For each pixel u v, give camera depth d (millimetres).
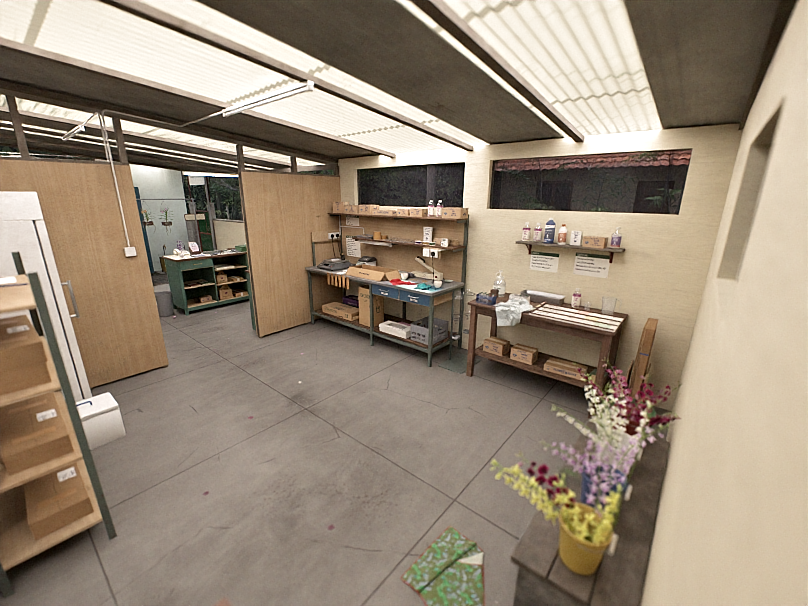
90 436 2605
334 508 2151
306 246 5025
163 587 1692
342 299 5742
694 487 767
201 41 1789
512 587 1710
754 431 421
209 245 8860
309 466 2490
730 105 2226
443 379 3708
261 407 3188
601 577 1366
